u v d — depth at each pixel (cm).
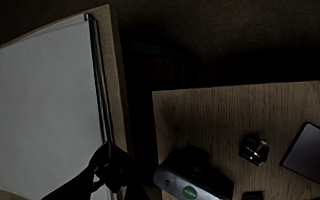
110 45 33.2
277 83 28.5
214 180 31.3
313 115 27.2
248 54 94.6
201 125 33.6
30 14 146.1
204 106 33.0
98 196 35.7
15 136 43.5
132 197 15.4
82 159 35.7
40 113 38.2
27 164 43.3
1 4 159.8
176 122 35.3
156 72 104.6
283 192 30.2
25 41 37.3
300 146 27.5
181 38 105.2
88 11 33.9
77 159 36.2
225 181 32.1
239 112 31.1
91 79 32.2
